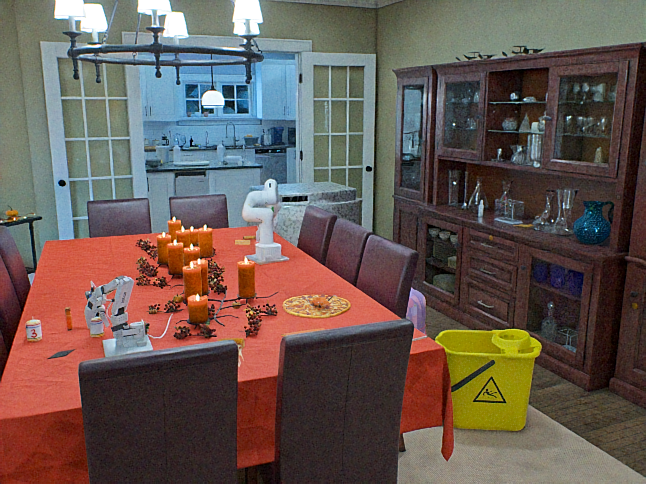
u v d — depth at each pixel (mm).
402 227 5472
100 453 1596
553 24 4078
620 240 3357
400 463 2763
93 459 1595
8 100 4951
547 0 4108
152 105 9967
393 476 1972
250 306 2479
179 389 1608
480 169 4872
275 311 2493
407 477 2659
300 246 3834
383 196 6451
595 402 3343
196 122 10612
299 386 1723
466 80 4432
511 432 3026
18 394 1813
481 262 4294
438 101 4791
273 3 5778
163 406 1612
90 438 1569
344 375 1768
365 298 2716
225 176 7151
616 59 3253
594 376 3476
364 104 6241
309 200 4538
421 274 5013
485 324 4295
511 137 4407
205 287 2690
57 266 3259
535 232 3915
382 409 1877
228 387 1667
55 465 1737
